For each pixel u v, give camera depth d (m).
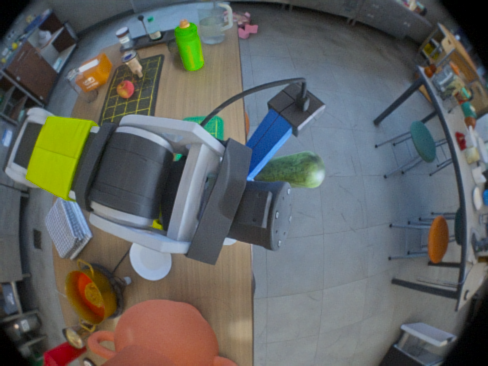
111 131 0.115
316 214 1.237
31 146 0.111
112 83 0.601
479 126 0.992
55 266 0.444
